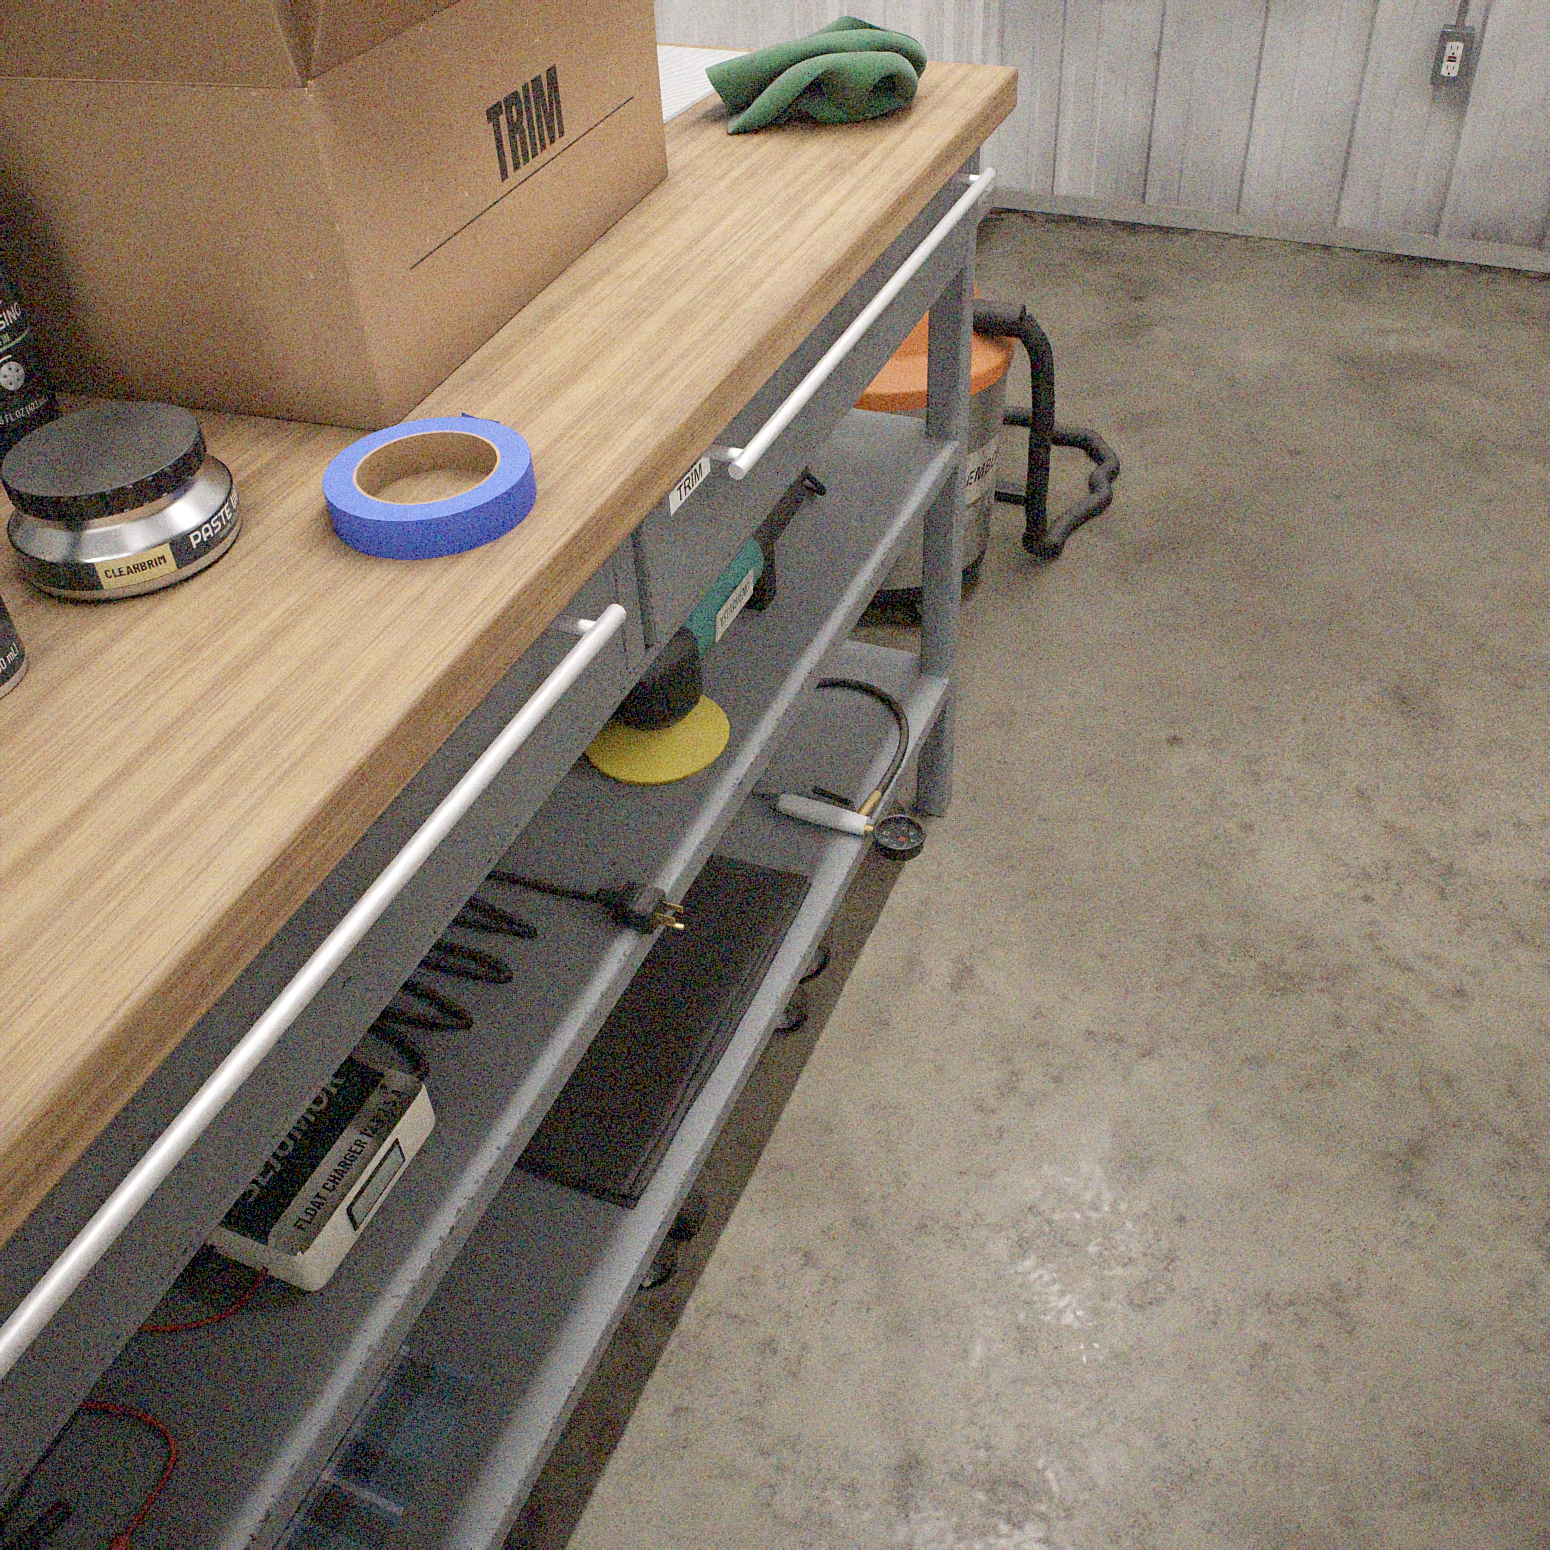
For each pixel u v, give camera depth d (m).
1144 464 2.703
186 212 0.832
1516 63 3.065
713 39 2.148
